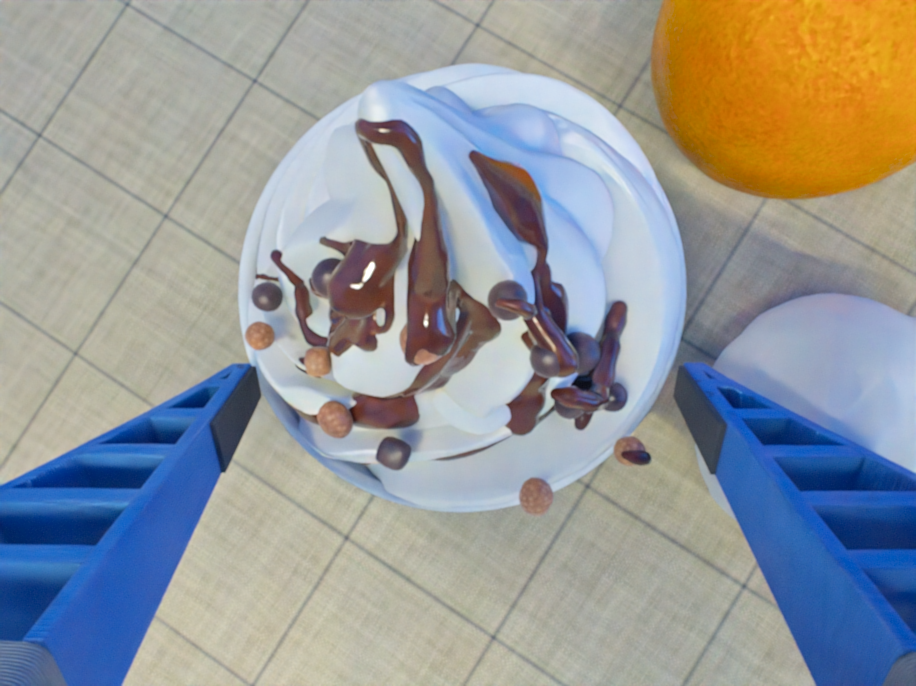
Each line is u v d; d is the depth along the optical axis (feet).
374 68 0.642
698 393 0.381
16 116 0.664
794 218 0.602
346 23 0.648
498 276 0.245
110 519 0.291
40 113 0.662
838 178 0.465
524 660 0.586
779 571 0.288
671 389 0.597
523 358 0.295
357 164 0.289
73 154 0.656
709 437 0.363
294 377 0.394
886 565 0.244
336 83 0.644
